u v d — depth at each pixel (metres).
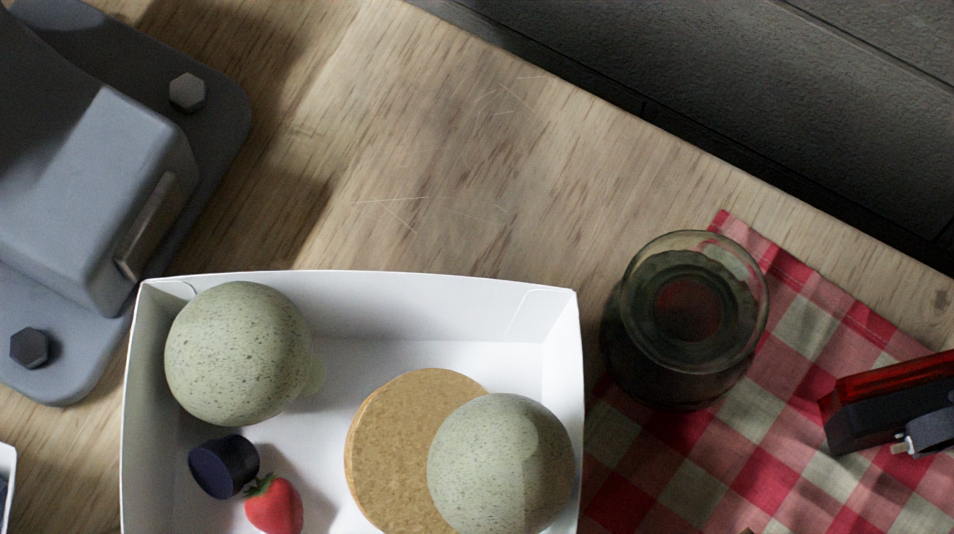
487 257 0.781
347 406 0.759
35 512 0.744
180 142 0.727
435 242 0.783
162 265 0.767
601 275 0.780
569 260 0.782
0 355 0.750
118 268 0.728
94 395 0.760
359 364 0.765
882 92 0.946
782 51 0.964
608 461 0.753
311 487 0.748
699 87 1.061
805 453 0.755
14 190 0.709
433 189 0.790
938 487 0.751
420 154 0.795
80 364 0.750
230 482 0.717
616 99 1.142
